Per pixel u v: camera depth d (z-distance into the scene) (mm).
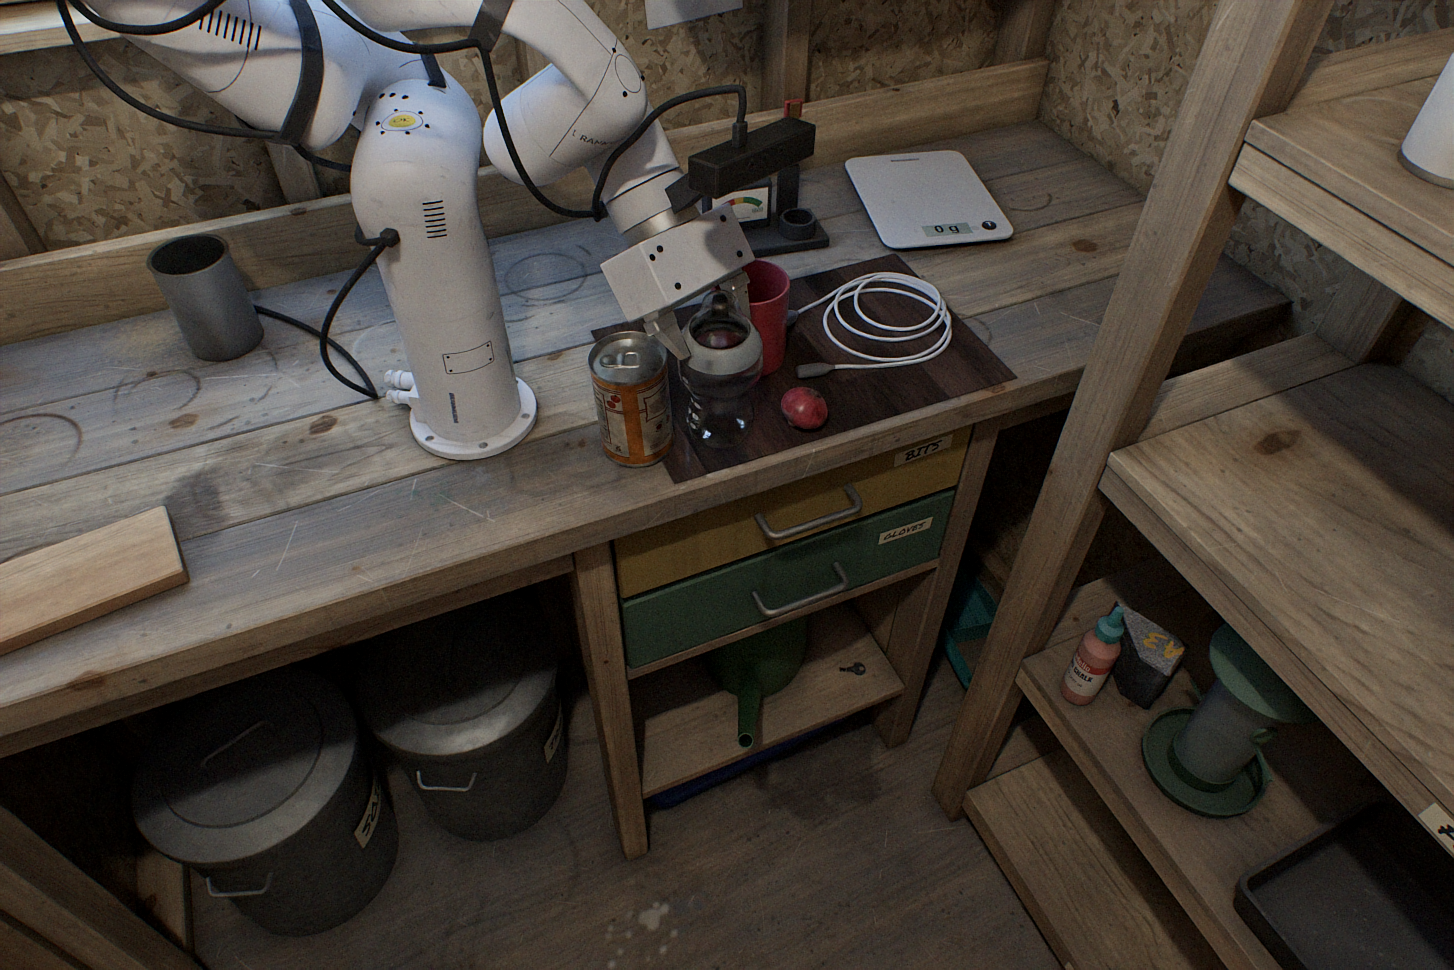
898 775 1622
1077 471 990
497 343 883
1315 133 677
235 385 1005
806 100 1355
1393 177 636
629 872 1505
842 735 1672
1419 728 735
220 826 1200
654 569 1023
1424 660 777
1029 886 1377
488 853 1523
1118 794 1096
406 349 873
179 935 1397
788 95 1264
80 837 1320
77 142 1021
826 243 1190
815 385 1013
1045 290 1139
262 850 1192
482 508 891
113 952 1093
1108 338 890
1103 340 897
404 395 947
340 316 1088
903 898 1482
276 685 1342
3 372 1015
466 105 815
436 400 899
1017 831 1433
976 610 1854
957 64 1420
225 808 1212
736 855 1525
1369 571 839
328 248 1126
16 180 1022
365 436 955
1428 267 608
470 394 894
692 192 795
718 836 1546
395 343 1056
